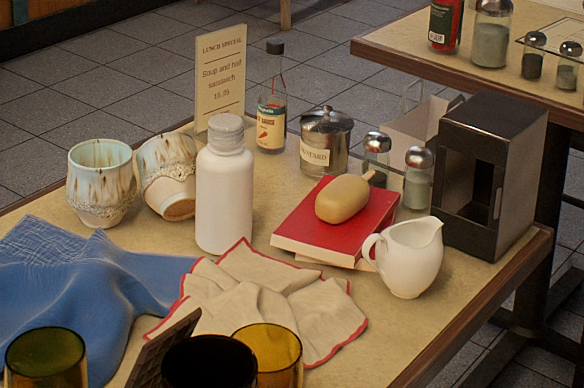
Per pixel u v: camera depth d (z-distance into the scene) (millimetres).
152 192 1348
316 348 1145
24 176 3018
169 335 926
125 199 1332
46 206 1395
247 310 1166
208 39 1568
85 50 3932
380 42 2034
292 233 1305
